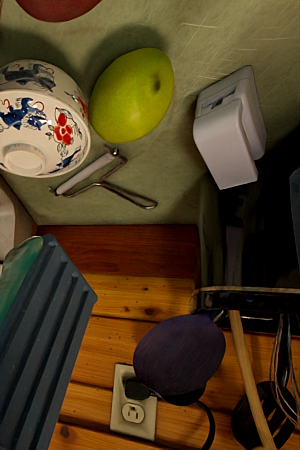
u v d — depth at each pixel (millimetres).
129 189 475
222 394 497
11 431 56
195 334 370
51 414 63
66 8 189
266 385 460
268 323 441
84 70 295
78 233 621
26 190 524
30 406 59
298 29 267
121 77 248
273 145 360
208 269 366
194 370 338
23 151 280
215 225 373
